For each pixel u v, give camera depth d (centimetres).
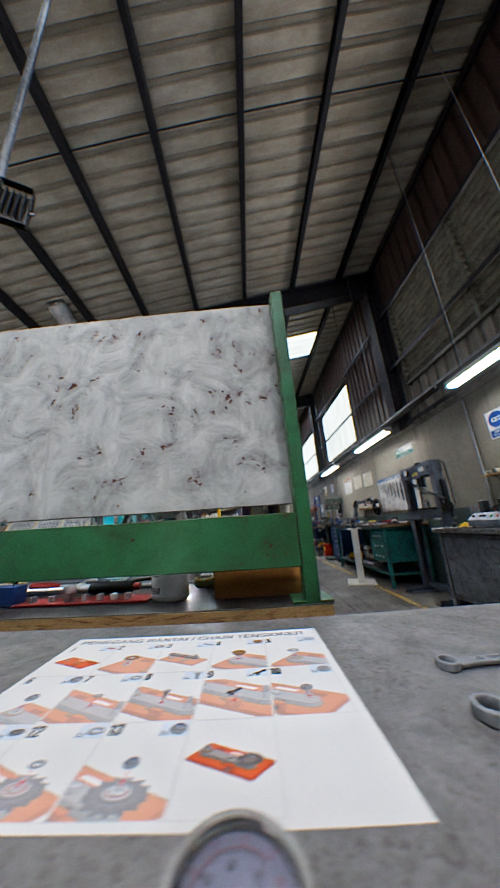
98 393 65.8
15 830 13.3
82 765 17.1
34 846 12.6
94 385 66.4
